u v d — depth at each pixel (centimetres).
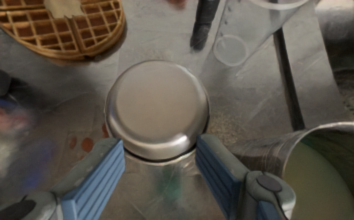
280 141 12.4
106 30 26.1
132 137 15.6
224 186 6.4
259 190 5.3
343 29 42.1
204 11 27.2
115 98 16.6
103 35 25.1
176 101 17.1
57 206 5.2
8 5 25.4
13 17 24.9
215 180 7.3
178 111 16.7
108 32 25.9
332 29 41.8
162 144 15.7
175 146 16.3
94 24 26.2
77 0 26.2
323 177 16.3
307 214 15.2
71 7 25.0
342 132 13.0
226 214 6.4
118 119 16.0
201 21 29.0
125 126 15.8
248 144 17.8
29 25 24.7
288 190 5.4
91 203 5.9
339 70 45.9
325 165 16.7
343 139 13.8
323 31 42.1
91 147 21.5
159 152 16.4
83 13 26.3
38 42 23.7
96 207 6.3
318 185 16.1
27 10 25.6
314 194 15.8
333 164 16.5
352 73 47.3
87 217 5.7
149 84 17.4
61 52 23.7
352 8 37.1
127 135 15.7
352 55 52.2
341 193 16.0
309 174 16.3
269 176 5.9
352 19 39.7
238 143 21.0
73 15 25.8
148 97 16.9
